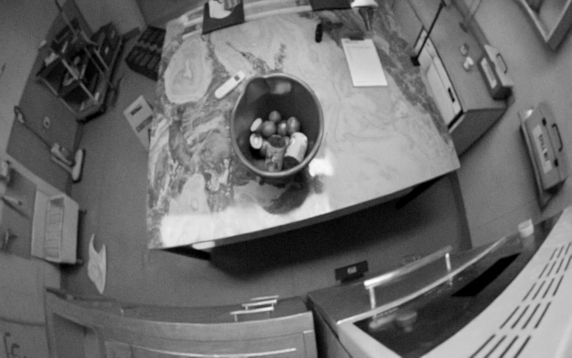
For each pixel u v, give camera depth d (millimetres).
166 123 1048
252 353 629
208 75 1135
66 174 1678
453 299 285
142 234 1622
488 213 1232
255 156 971
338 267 1547
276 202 916
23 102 942
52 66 1157
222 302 1475
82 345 734
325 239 1614
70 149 1770
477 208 1370
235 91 1093
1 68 533
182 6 2563
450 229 1587
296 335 648
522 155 852
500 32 871
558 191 516
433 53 1151
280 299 1375
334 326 497
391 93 1085
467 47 990
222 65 1153
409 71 1139
